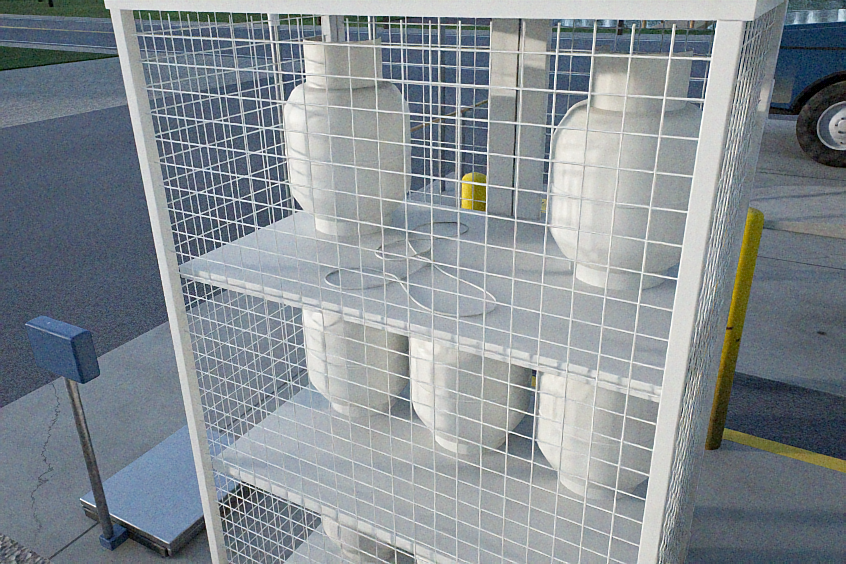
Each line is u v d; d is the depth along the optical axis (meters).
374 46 1.095
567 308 1.334
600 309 1.328
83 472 2.728
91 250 4.907
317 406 1.989
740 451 2.777
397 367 1.861
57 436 2.943
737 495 2.550
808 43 6.275
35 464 2.780
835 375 3.276
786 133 7.856
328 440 1.844
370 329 1.778
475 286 1.426
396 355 1.845
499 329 1.174
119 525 2.381
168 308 1.590
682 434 1.344
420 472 1.721
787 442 2.827
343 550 2.200
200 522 2.385
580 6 0.909
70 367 2.005
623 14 0.886
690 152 1.253
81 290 4.290
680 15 0.855
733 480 2.624
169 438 2.782
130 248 4.931
